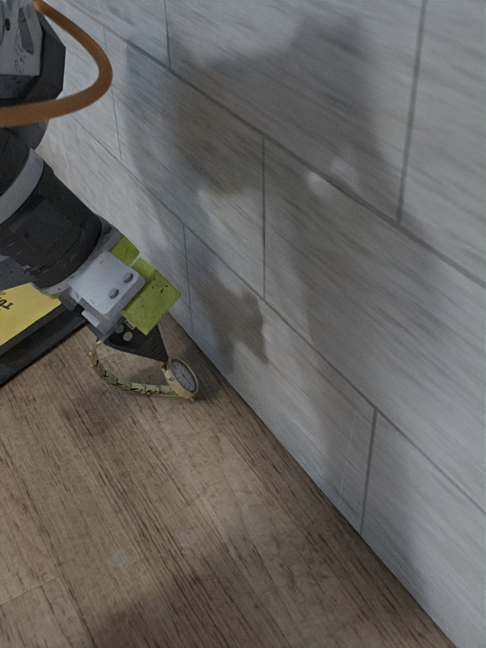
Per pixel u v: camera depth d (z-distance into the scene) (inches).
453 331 11.42
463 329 11.20
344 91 11.76
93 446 18.94
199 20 15.07
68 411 19.92
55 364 21.38
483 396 11.32
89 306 16.82
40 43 15.31
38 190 15.70
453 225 10.62
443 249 10.98
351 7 10.94
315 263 14.33
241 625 15.13
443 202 10.64
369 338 13.56
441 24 9.55
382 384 13.70
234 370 19.91
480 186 9.91
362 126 11.66
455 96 9.76
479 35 9.09
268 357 17.71
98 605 15.54
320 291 14.53
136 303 15.31
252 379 19.03
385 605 15.41
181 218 19.53
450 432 12.37
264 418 19.22
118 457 18.64
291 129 13.47
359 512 16.30
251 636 14.95
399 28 10.23
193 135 17.17
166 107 17.96
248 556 16.37
